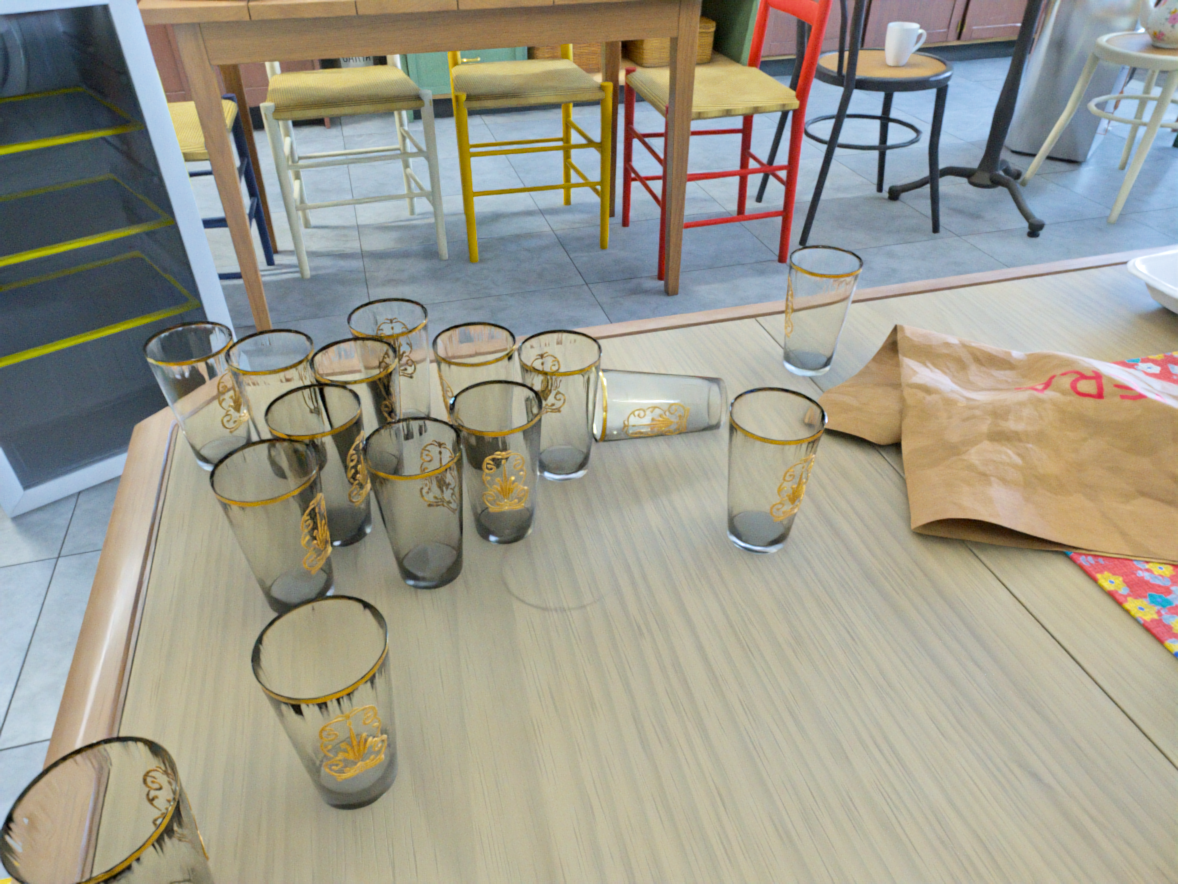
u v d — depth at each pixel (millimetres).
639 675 347
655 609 376
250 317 2204
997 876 282
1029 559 400
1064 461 436
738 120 3610
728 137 3420
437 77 3516
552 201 2863
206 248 1558
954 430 451
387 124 3590
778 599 380
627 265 2450
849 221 2702
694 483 447
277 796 306
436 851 289
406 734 326
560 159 3215
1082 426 446
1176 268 616
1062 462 435
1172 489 419
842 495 439
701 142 3371
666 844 290
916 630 366
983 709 334
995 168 2697
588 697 339
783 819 297
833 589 385
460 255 2511
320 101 2169
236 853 289
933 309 603
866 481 448
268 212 2446
